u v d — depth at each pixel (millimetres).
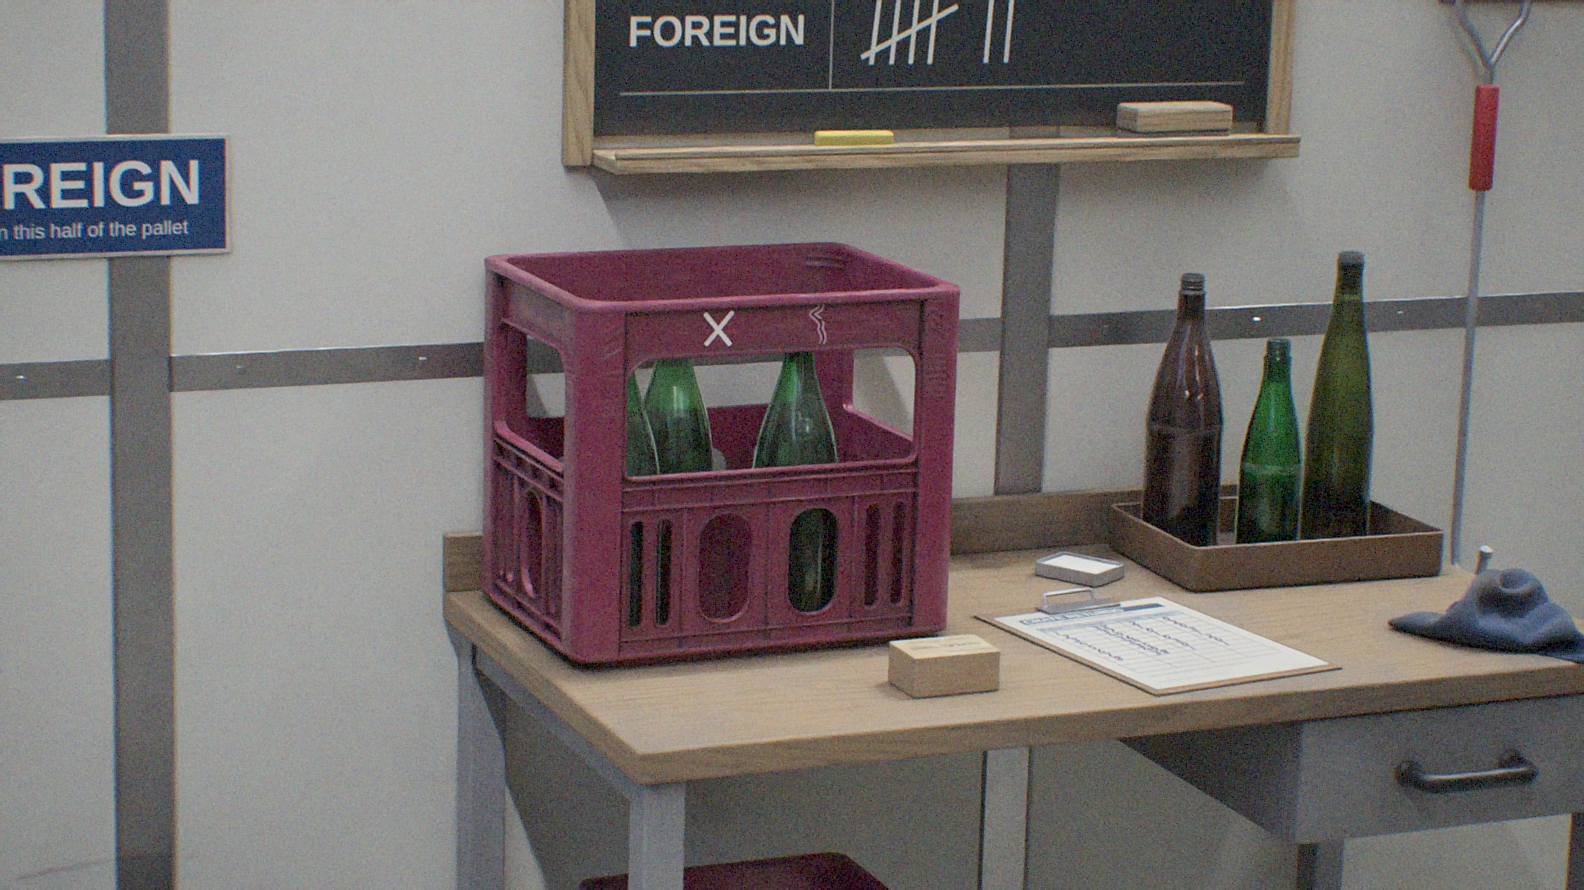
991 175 3734
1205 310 3871
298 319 3470
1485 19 3933
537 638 3404
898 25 3636
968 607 3568
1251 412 3924
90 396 3405
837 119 3632
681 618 3317
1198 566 3645
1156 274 3839
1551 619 3468
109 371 3406
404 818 3629
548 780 3683
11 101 3315
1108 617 3529
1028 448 3821
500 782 3595
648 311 3232
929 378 3366
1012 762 3899
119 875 3523
